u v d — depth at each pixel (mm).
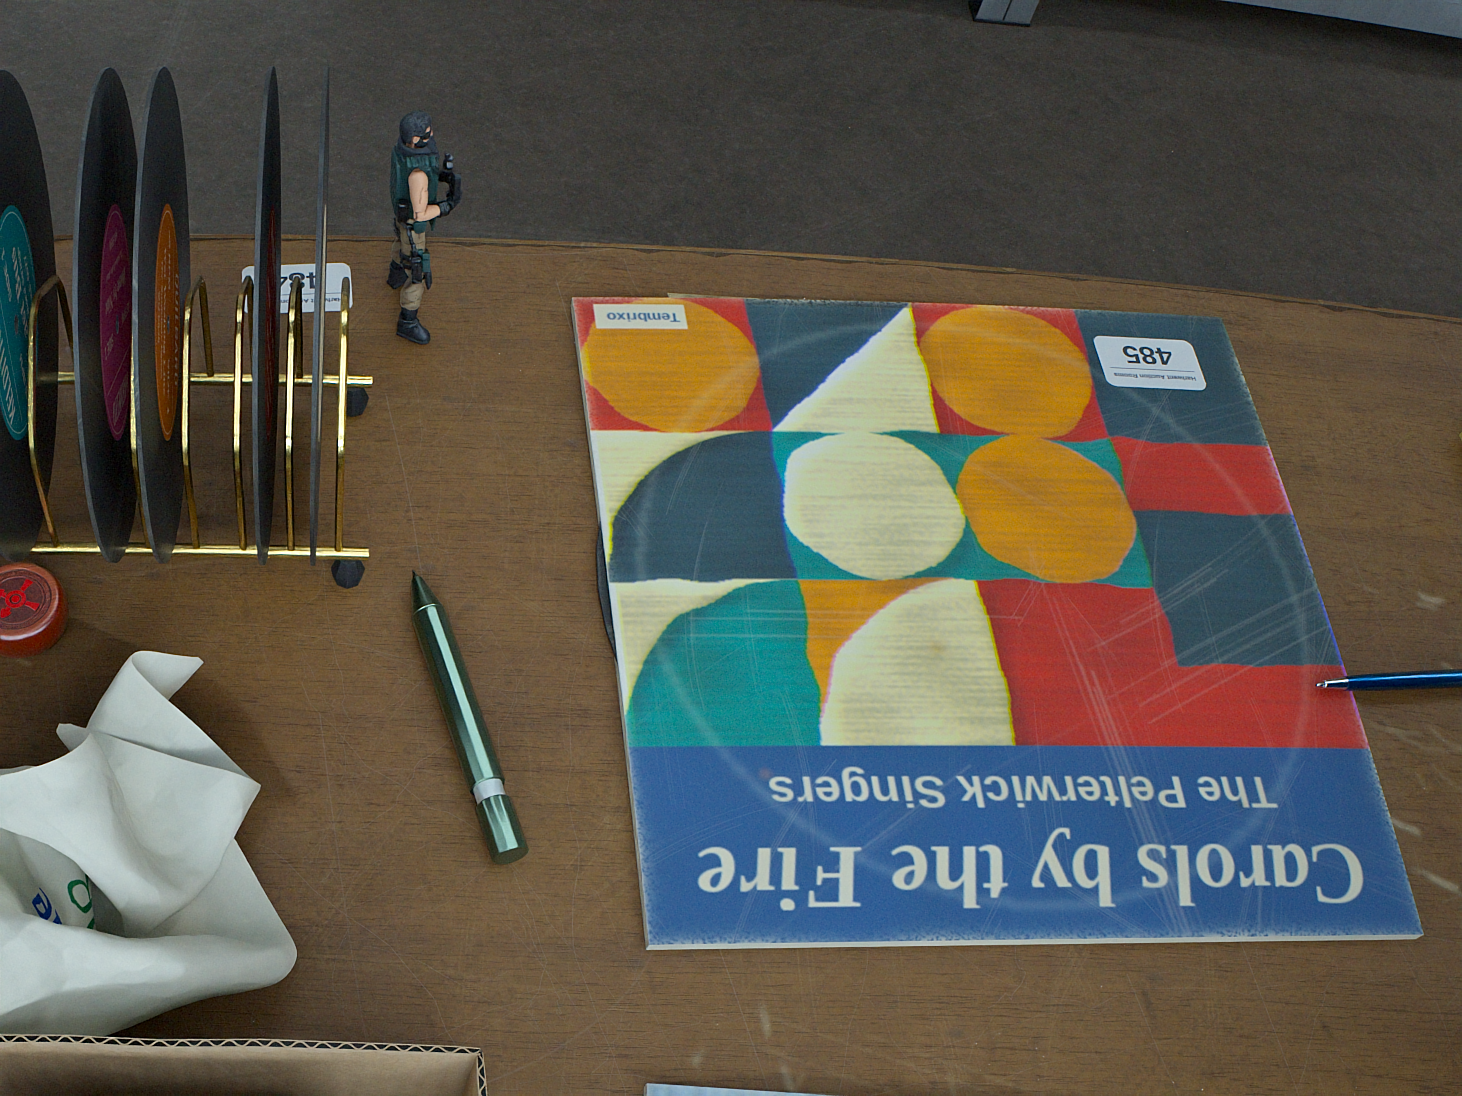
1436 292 1553
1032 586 575
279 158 538
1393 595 576
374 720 568
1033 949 526
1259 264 1568
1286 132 1649
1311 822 535
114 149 495
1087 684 559
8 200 500
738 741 554
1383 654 566
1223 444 599
